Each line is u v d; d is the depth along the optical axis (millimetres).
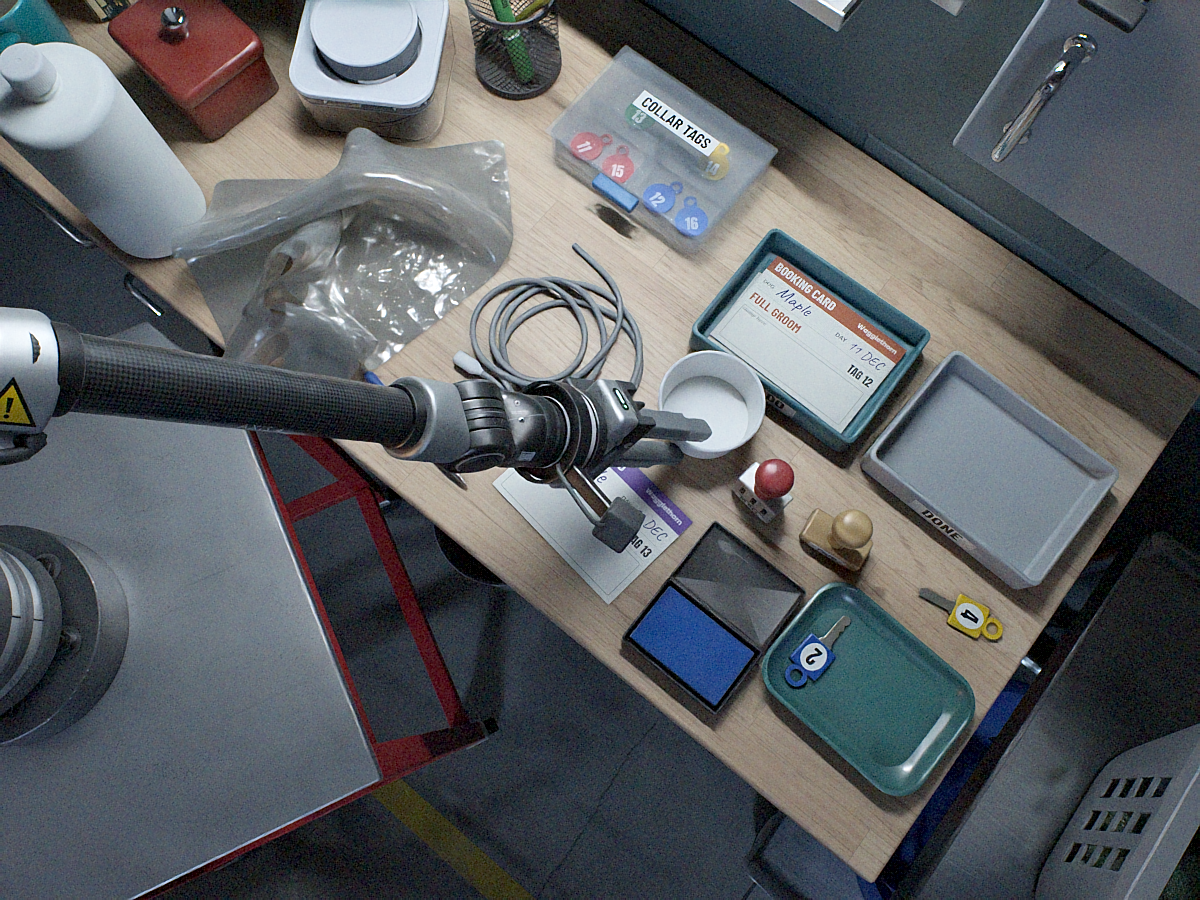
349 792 721
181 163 820
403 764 824
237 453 792
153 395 363
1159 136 536
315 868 1480
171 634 752
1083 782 850
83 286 1743
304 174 818
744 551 730
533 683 1558
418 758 897
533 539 734
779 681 701
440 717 1543
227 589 762
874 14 705
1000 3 625
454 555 1437
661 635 701
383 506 1565
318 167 820
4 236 1770
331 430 444
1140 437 761
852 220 811
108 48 851
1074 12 510
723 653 698
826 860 1349
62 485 784
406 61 775
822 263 764
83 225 803
